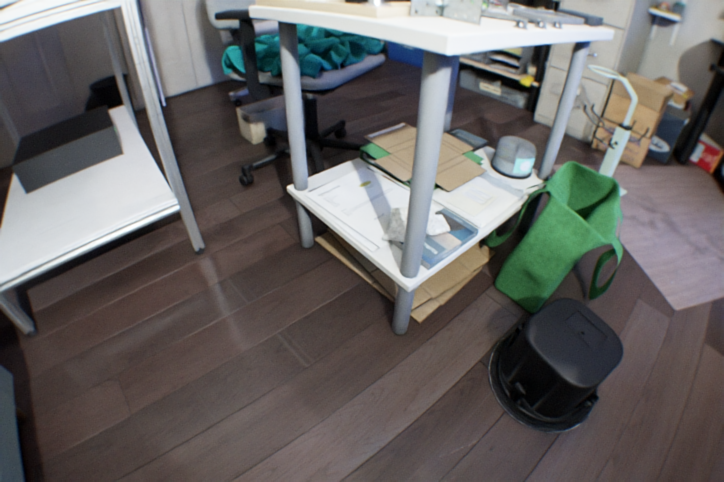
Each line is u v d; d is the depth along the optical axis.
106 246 1.102
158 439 0.637
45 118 1.647
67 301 0.908
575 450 0.612
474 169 1.021
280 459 0.628
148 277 0.999
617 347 0.614
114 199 0.929
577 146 1.721
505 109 2.082
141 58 0.686
